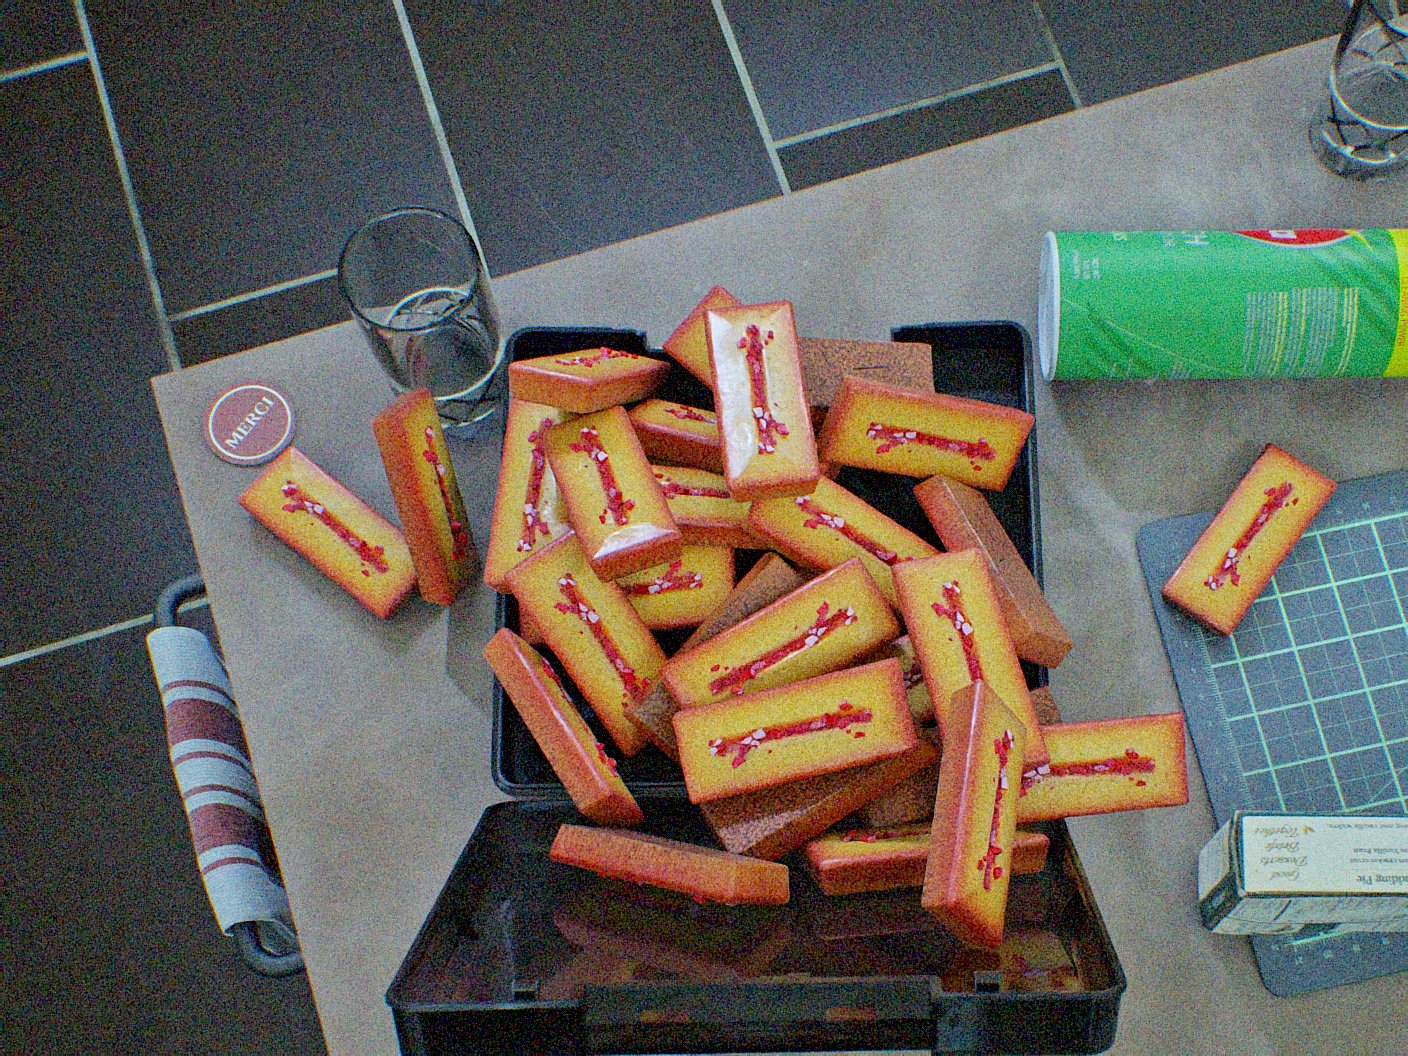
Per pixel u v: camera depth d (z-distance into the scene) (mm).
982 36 2026
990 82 2012
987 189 961
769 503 784
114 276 1944
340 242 1956
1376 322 878
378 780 876
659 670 774
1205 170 965
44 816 1791
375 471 918
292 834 869
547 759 851
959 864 672
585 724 796
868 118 2000
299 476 900
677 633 847
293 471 901
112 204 1966
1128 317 876
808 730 749
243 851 1006
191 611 1846
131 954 1756
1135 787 764
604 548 755
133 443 1894
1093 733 761
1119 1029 847
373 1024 846
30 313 1932
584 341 866
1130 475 920
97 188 1971
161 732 1813
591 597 790
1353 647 893
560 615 787
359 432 923
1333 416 929
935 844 683
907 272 948
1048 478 919
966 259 951
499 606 825
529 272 947
